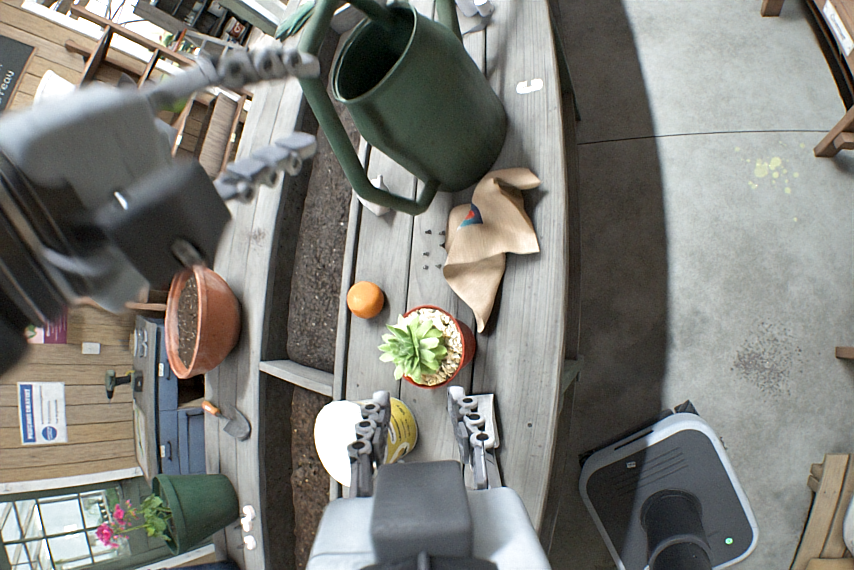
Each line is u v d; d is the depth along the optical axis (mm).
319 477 716
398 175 575
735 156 912
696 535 519
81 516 1291
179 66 6944
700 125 990
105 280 90
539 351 405
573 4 1323
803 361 717
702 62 981
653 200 1080
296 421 779
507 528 96
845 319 642
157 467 1413
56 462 1199
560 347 393
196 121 2083
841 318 651
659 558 520
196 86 113
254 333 771
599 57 1236
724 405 853
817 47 681
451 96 341
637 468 796
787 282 782
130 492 1638
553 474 950
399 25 369
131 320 1756
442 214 513
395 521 82
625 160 1151
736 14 879
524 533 93
